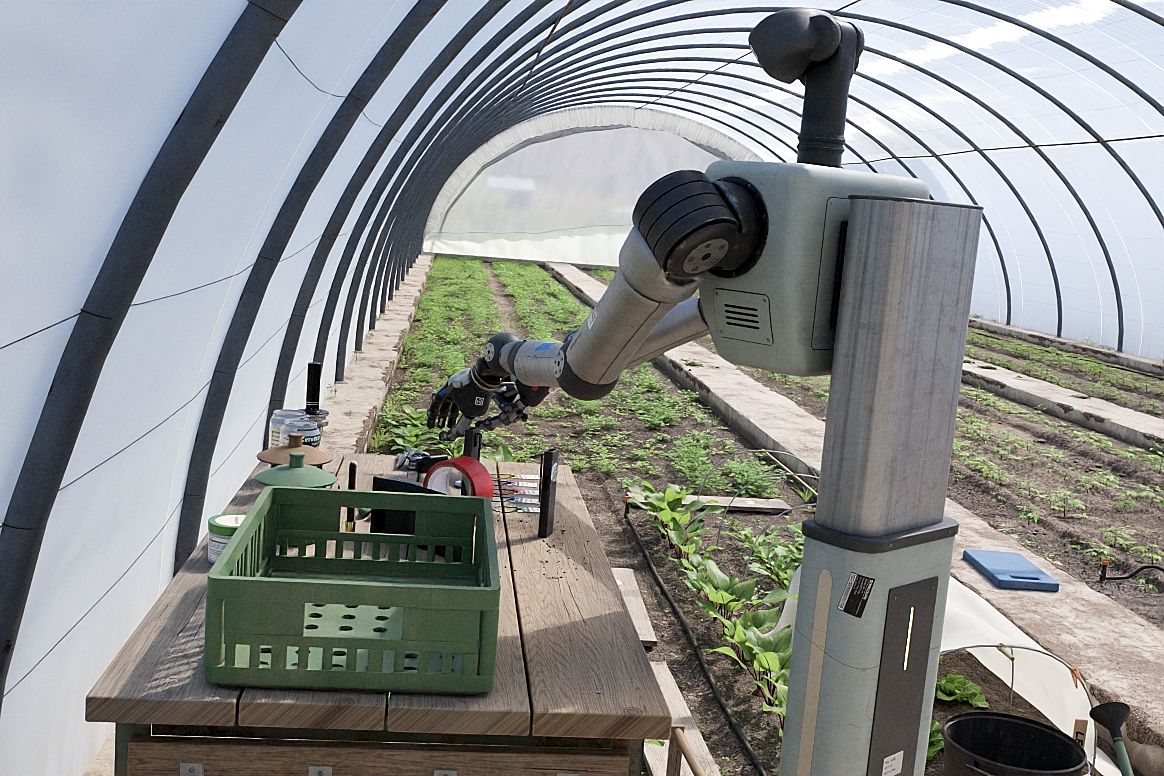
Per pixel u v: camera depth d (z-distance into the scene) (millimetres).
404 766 1277
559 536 1934
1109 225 14849
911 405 1550
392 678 1270
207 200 2244
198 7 1497
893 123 17912
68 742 2527
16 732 2171
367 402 7528
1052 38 11498
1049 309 17339
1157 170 12958
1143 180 13411
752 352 1629
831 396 1562
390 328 11615
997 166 16540
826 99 1642
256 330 3841
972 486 7121
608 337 1687
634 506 5899
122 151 1554
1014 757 2741
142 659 1317
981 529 5579
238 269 3014
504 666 1379
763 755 3294
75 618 2434
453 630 1269
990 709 3726
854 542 1526
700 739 3313
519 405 2331
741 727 3446
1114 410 10014
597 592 1670
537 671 1372
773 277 1559
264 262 3322
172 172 1736
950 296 1569
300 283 4842
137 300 2089
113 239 1754
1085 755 2558
